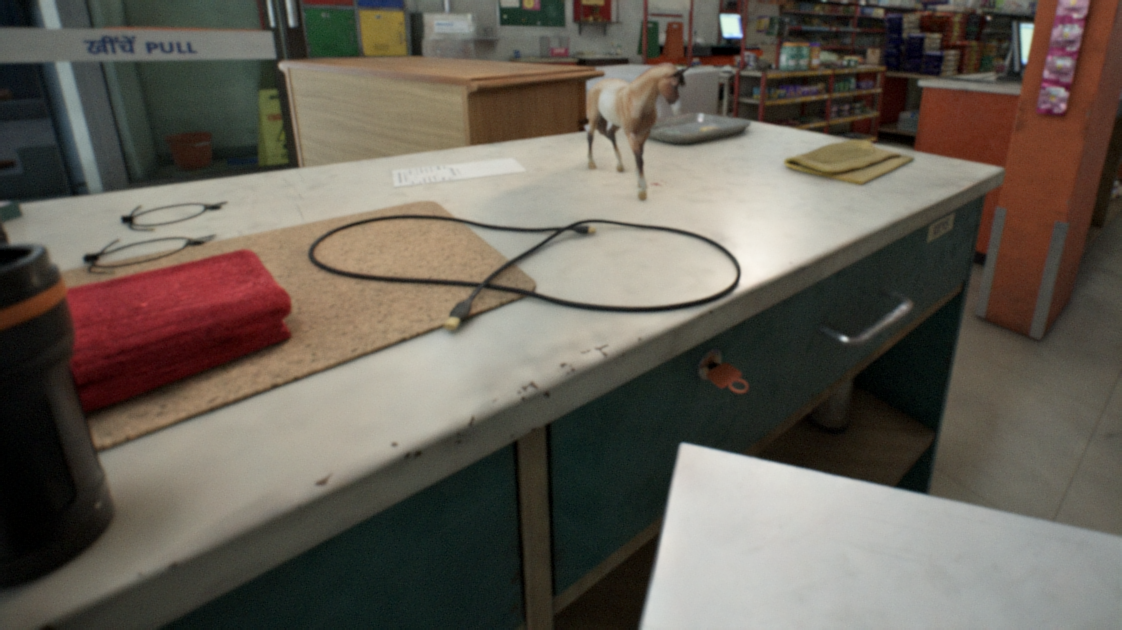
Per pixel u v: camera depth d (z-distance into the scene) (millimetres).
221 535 181
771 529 227
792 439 792
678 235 454
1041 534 227
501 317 319
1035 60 1648
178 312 253
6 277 148
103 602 161
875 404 870
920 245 598
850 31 8954
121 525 182
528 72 1329
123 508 189
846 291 494
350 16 3998
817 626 190
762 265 397
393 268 376
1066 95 1575
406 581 246
